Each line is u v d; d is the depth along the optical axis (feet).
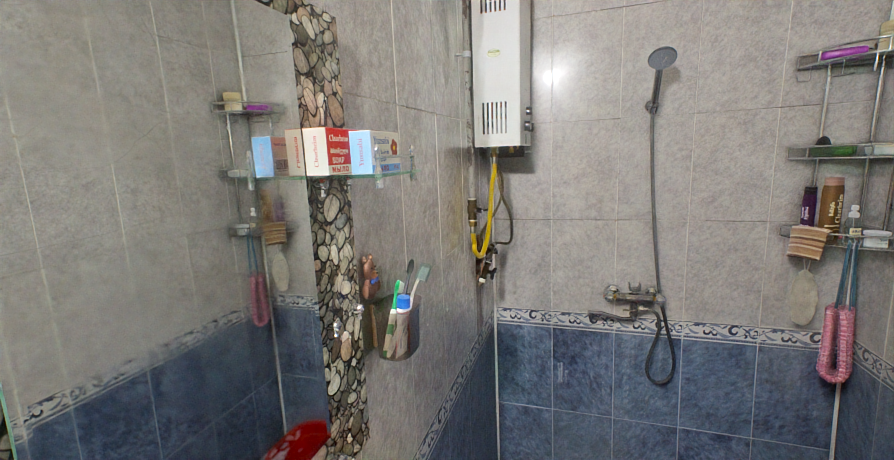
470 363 5.048
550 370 6.378
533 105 5.754
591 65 5.466
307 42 1.900
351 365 2.307
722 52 5.051
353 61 2.362
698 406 5.865
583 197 5.788
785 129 5.017
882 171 4.656
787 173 5.088
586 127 5.615
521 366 6.500
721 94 5.127
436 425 3.844
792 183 5.093
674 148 5.369
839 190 4.727
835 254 5.106
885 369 4.591
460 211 4.533
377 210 2.661
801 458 5.625
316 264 1.984
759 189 5.196
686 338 5.747
